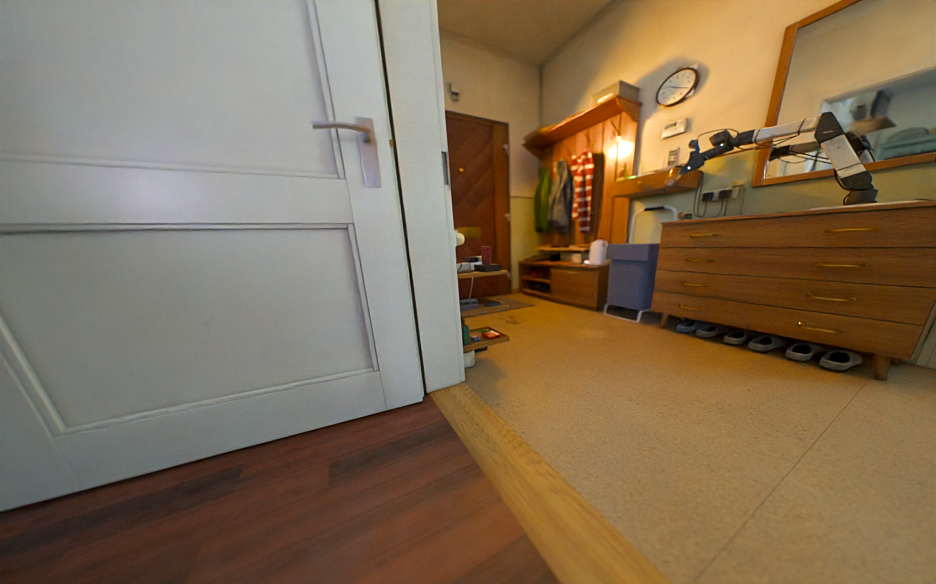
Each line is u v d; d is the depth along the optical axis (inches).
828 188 46.48
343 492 23.62
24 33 18.22
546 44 84.56
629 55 69.80
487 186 94.12
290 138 25.11
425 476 24.97
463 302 41.69
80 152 20.35
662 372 42.61
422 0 28.14
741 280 47.69
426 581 17.18
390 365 33.55
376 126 27.07
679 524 20.06
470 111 87.02
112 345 23.50
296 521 21.24
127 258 22.64
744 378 40.02
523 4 70.01
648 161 70.39
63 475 23.68
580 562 17.82
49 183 19.70
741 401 34.54
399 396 35.03
